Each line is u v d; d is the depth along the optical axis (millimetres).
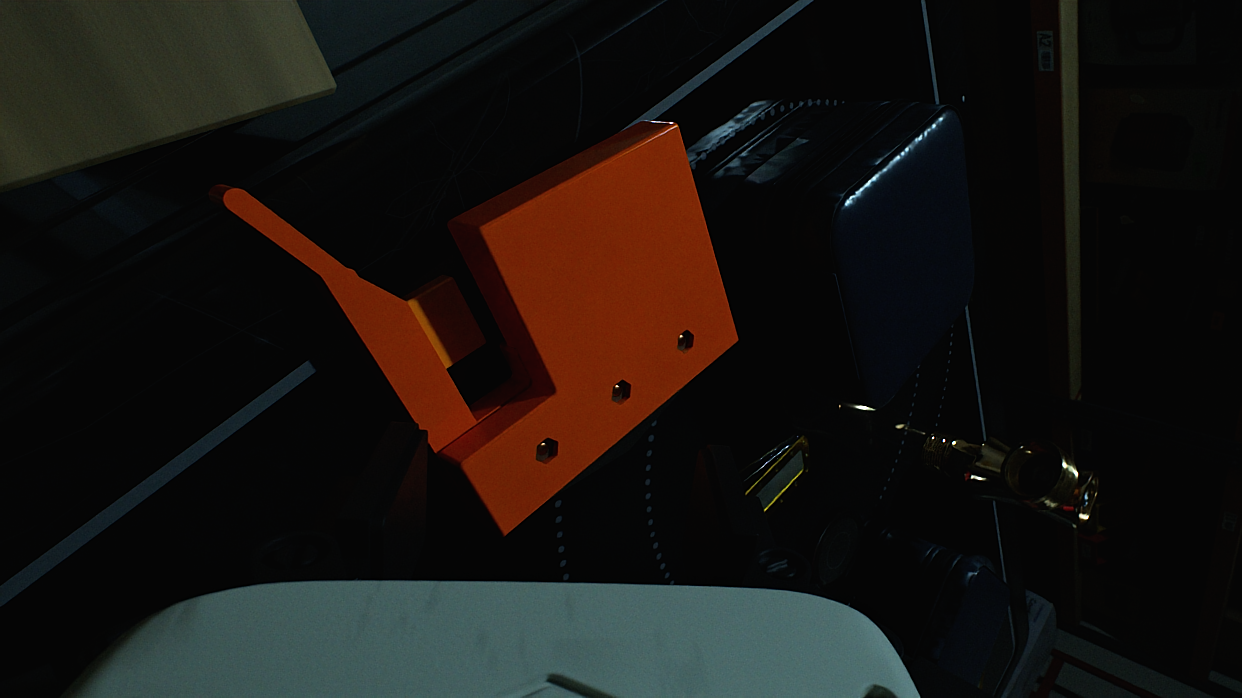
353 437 195
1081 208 1662
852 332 282
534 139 213
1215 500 2768
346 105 213
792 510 372
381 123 189
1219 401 2451
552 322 207
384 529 130
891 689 99
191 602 88
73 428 150
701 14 248
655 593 105
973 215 446
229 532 178
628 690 88
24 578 151
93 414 152
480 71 202
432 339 199
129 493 161
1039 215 1782
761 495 338
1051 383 1969
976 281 472
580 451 226
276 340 174
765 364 325
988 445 446
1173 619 2762
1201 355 2370
